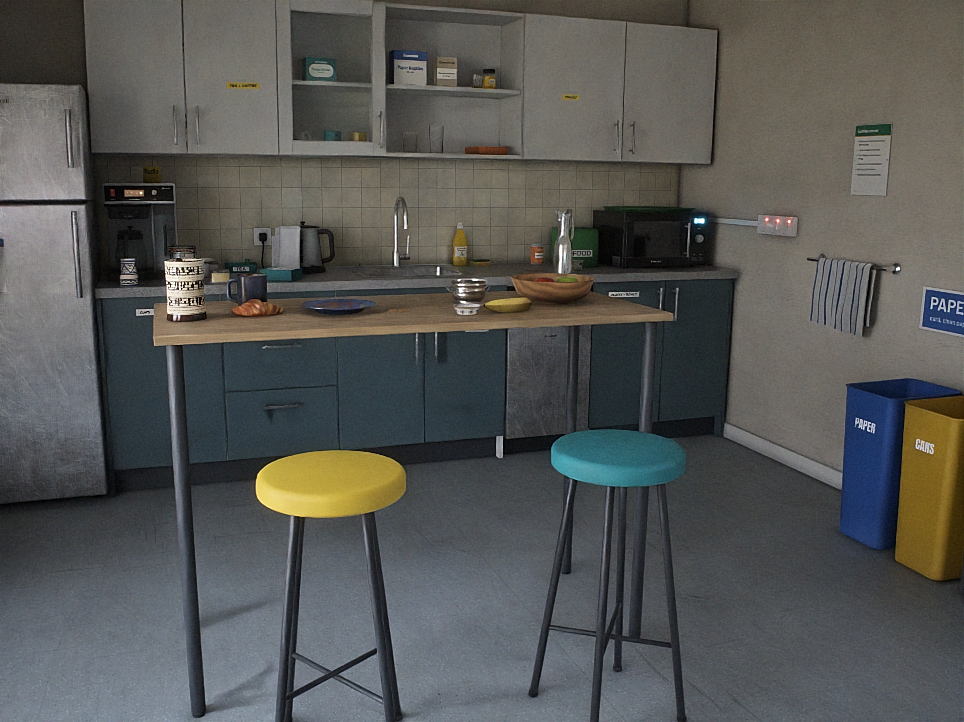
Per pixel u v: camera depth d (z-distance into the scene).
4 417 3.535
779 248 4.348
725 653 2.609
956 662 2.548
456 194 4.694
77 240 3.454
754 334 4.575
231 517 3.619
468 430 4.331
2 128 3.338
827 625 2.775
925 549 3.108
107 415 3.746
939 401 3.225
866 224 3.793
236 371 3.898
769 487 4.052
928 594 2.985
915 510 3.142
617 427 4.692
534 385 4.395
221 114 3.919
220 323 2.210
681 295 4.597
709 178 4.866
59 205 3.460
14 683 2.384
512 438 4.412
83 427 3.648
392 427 4.195
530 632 2.727
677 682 2.250
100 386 3.714
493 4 4.576
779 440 4.431
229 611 2.828
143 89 3.791
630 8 4.837
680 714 2.264
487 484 4.059
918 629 2.746
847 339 3.944
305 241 4.212
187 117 3.873
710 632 2.733
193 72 3.846
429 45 4.489
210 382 3.868
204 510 3.689
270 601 2.902
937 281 3.453
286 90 3.994
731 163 4.670
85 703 2.304
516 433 4.412
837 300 3.867
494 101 4.661
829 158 3.980
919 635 2.708
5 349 3.490
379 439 4.184
